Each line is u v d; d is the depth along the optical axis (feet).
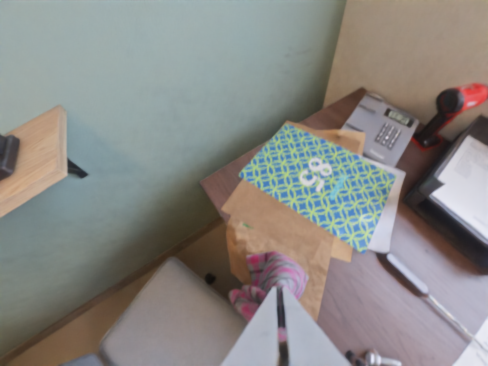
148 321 1.894
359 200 1.519
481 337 0.918
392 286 1.156
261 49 1.827
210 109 2.010
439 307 1.014
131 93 1.409
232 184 1.721
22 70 0.900
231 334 1.820
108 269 2.811
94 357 1.663
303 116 3.170
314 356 0.222
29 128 1.006
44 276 2.043
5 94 0.913
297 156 1.804
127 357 1.723
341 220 1.441
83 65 1.083
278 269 0.854
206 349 1.761
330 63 2.596
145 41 1.215
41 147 0.878
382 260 1.240
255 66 1.940
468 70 1.407
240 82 1.983
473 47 1.299
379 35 1.882
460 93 1.233
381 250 1.263
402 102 2.090
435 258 1.209
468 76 1.428
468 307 1.015
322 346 0.239
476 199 1.189
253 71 1.973
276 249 1.383
